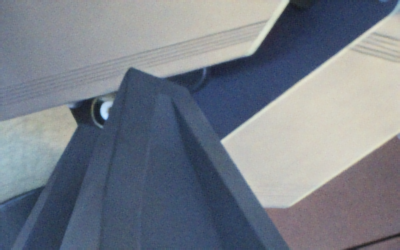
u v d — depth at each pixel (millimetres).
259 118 302
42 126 354
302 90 298
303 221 1664
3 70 216
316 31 289
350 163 380
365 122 347
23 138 356
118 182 147
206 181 165
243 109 301
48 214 173
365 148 372
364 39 285
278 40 295
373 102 333
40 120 350
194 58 250
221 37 246
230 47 253
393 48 300
